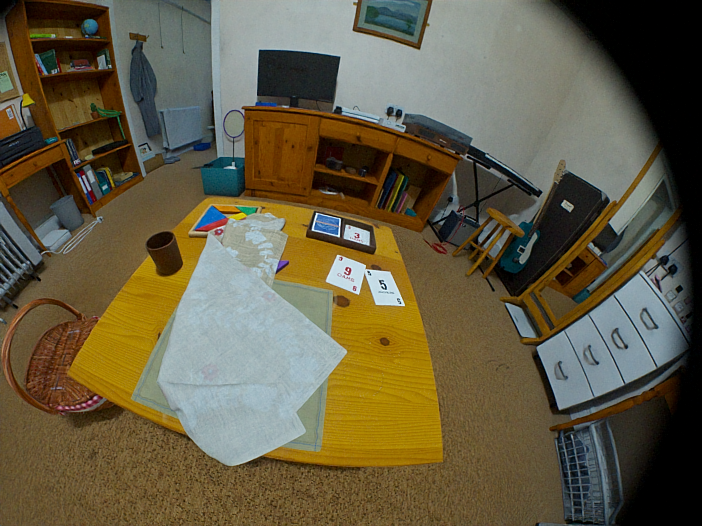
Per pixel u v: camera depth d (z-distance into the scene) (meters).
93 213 1.209
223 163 1.605
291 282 0.333
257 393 0.205
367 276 0.361
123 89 1.062
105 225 1.170
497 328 0.885
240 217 0.427
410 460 0.173
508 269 1.061
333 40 0.748
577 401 0.383
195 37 1.544
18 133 0.412
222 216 0.425
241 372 0.228
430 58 0.675
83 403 0.359
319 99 1.001
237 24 0.692
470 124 0.928
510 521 0.267
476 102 0.782
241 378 0.224
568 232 0.611
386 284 0.353
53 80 0.486
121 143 1.318
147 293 0.290
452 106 0.883
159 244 0.308
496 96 0.675
